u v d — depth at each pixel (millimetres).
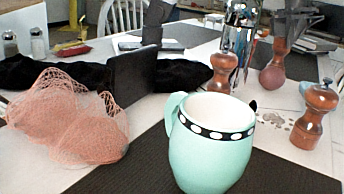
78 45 690
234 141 221
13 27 1209
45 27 1666
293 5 562
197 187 247
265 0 2913
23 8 1306
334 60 2384
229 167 230
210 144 222
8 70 446
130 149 336
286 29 566
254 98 531
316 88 342
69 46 694
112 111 348
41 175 275
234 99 277
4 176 264
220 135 217
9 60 496
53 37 3574
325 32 2498
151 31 681
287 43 577
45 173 279
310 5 547
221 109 294
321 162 346
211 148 223
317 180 308
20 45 1307
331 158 358
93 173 288
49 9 3900
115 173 293
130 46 694
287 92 582
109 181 279
